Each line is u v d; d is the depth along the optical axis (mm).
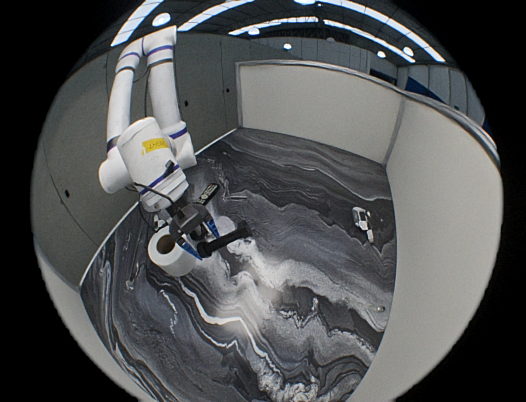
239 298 432
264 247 564
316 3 2741
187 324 348
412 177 521
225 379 216
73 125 285
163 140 240
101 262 421
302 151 1046
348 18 3481
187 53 991
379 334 283
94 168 681
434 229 283
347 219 644
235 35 9507
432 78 2761
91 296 260
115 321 248
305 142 1151
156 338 276
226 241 342
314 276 481
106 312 254
